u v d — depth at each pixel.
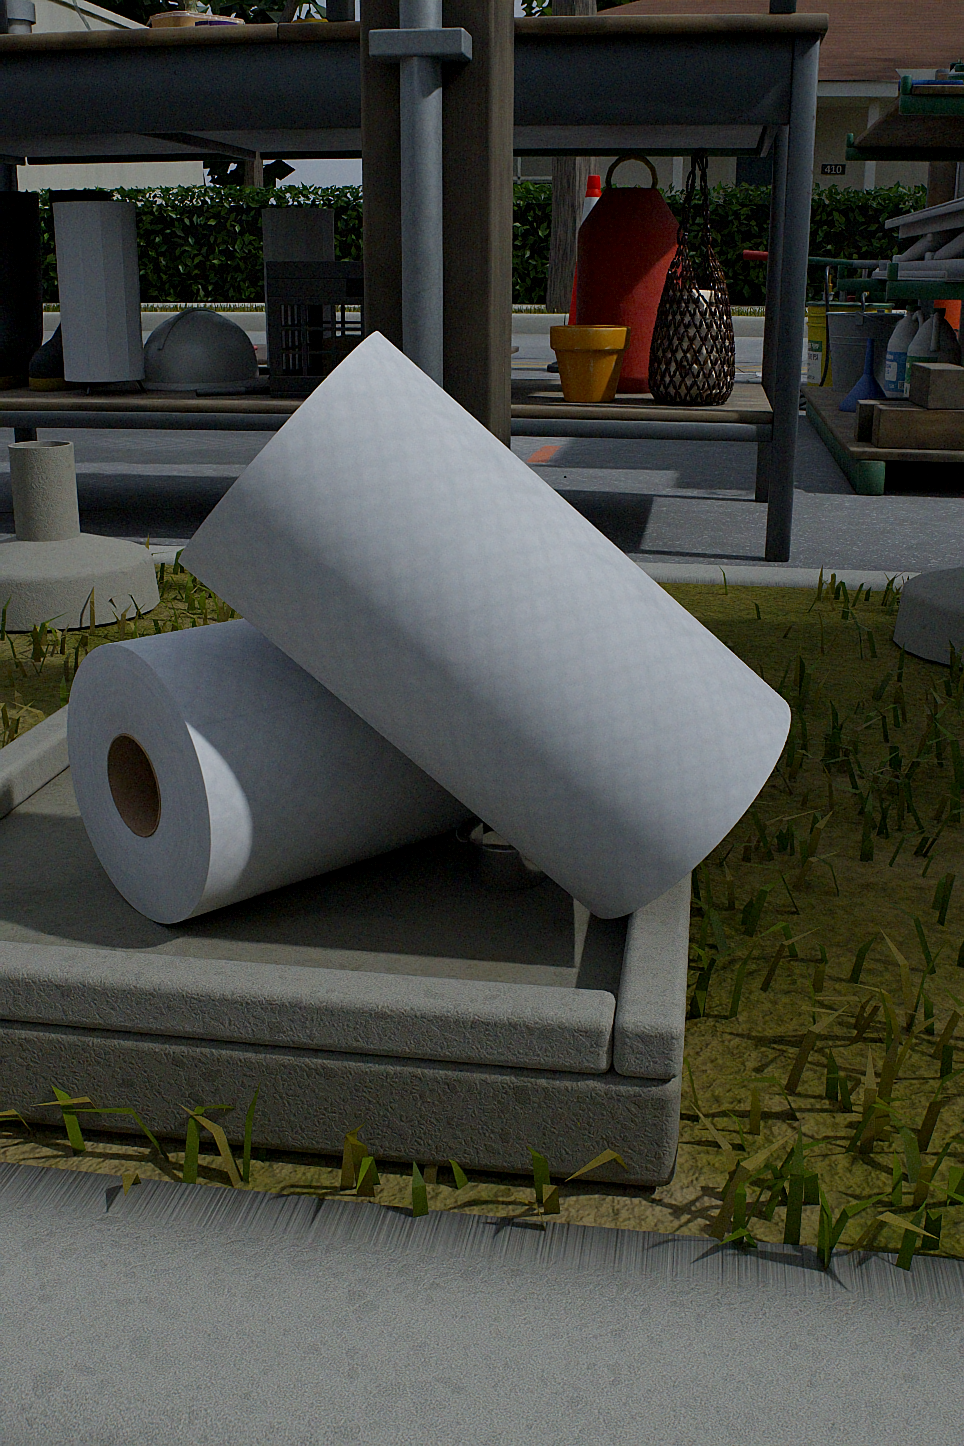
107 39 2.283
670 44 2.180
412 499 0.524
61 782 0.789
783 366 2.293
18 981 0.528
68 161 3.045
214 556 0.539
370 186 0.915
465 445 0.543
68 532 1.368
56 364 2.700
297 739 0.591
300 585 0.531
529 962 0.587
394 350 0.555
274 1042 0.519
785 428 2.321
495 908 0.636
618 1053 0.498
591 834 0.556
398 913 0.631
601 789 0.546
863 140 4.131
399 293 0.932
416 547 0.524
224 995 0.516
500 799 0.563
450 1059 0.510
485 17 0.873
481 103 0.889
